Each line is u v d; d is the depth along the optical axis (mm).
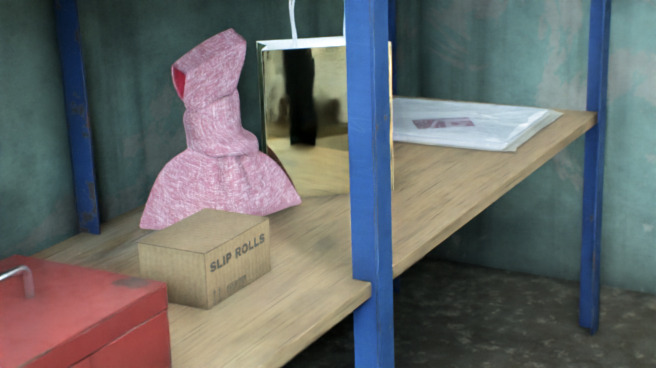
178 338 1173
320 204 1582
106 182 1559
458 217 1512
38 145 1438
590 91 2035
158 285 1075
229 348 1146
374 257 1290
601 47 1973
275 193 1537
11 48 1381
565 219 2358
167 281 1258
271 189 1532
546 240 2391
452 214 1522
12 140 1398
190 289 1245
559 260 2389
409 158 1790
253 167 1515
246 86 1834
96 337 1002
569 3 2233
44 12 1422
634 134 2240
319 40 1631
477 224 2461
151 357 1076
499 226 2436
